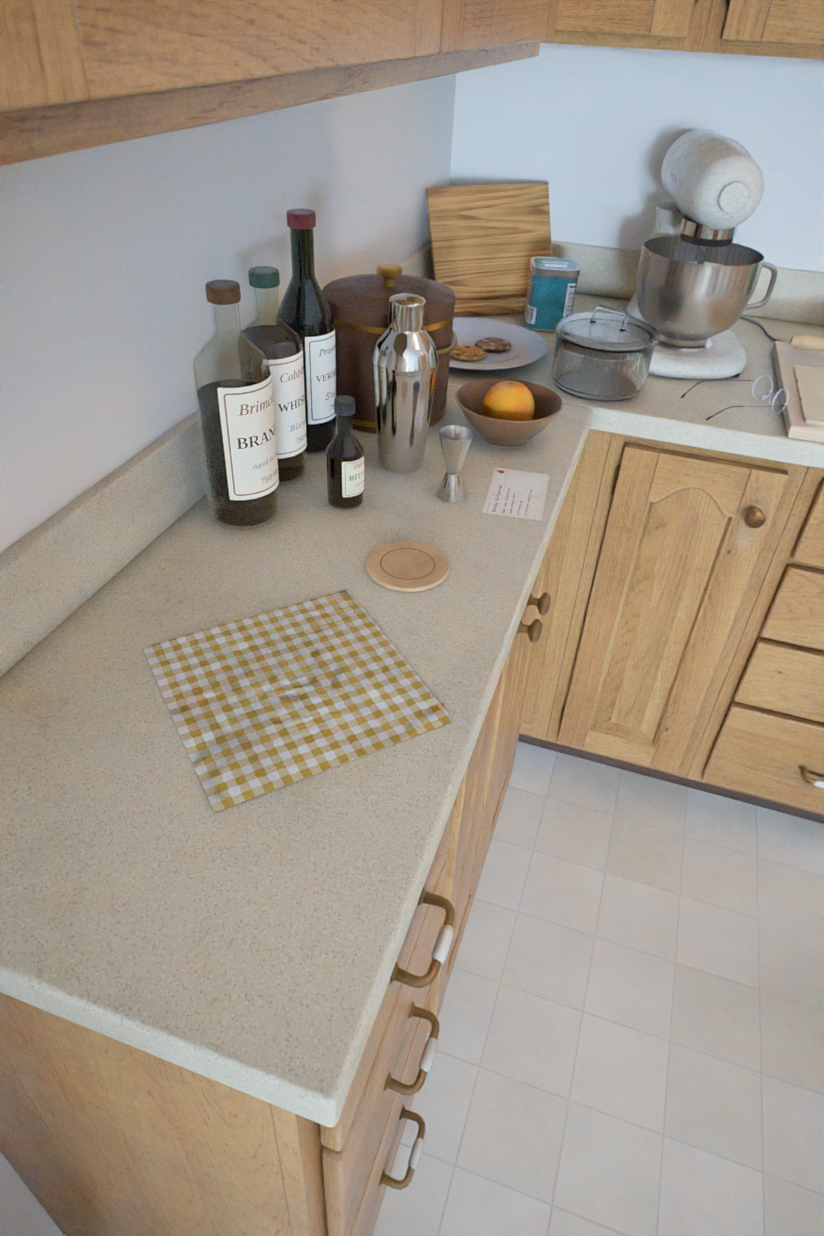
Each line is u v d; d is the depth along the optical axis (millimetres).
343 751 670
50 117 276
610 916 1558
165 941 532
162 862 580
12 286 660
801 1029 1398
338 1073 471
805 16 1157
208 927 541
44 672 735
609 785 1821
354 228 1306
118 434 839
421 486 1042
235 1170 653
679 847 1693
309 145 1094
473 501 1016
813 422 1198
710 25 1213
